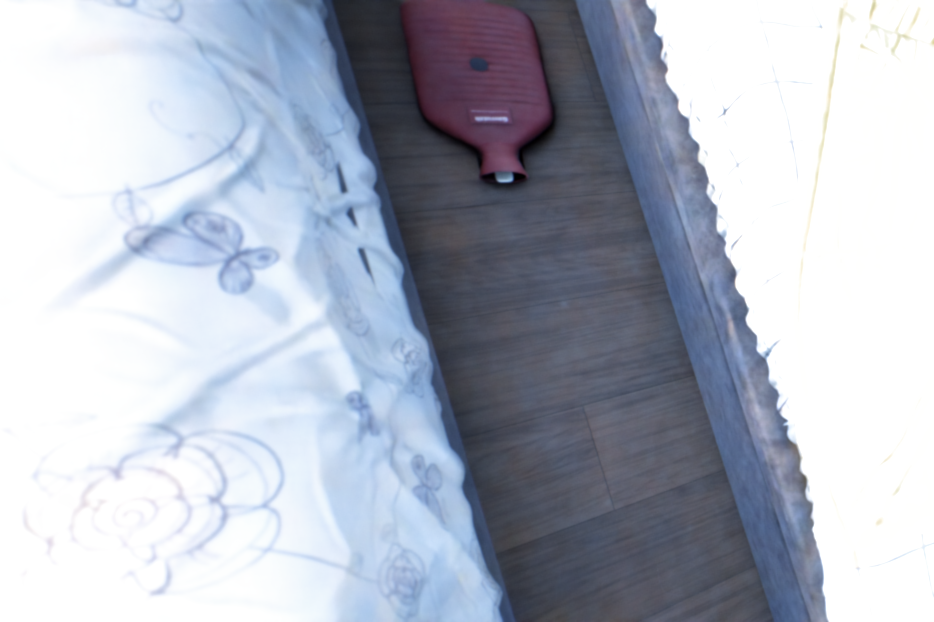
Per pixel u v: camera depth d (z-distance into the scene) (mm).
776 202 563
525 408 908
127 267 329
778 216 558
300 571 343
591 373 965
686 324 914
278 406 365
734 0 566
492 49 943
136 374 320
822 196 553
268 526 340
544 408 921
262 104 430
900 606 544
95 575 294
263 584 329
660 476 985
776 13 576
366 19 911
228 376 349
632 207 1057
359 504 407
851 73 593
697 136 657
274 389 367
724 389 818
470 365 884
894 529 530
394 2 935
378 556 424
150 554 305
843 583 569
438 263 891
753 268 608
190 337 341
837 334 534
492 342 905
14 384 294
